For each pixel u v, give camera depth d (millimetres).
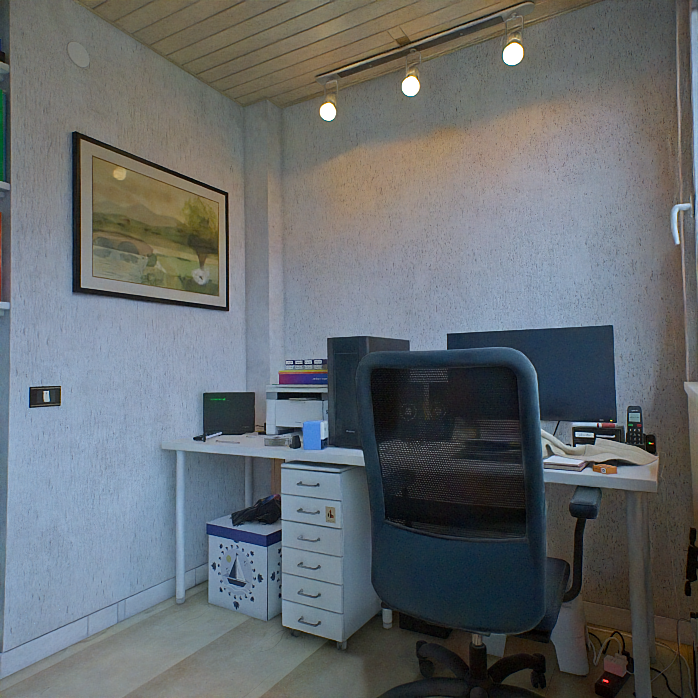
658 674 1878
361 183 2867
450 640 2108
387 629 2201
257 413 3015
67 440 2151
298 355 3045
